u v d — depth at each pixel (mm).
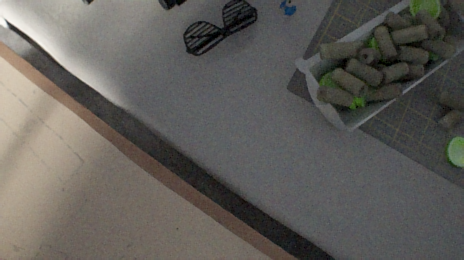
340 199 656
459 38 704
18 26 715
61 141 680
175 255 648
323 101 606
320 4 733
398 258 635
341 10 728
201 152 661
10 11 703
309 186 657
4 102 691
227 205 1414
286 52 709
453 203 662
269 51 708
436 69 650
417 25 650
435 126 688
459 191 667
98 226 652
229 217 664
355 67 611
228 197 1420
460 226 653
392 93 615
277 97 690
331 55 615
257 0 729
